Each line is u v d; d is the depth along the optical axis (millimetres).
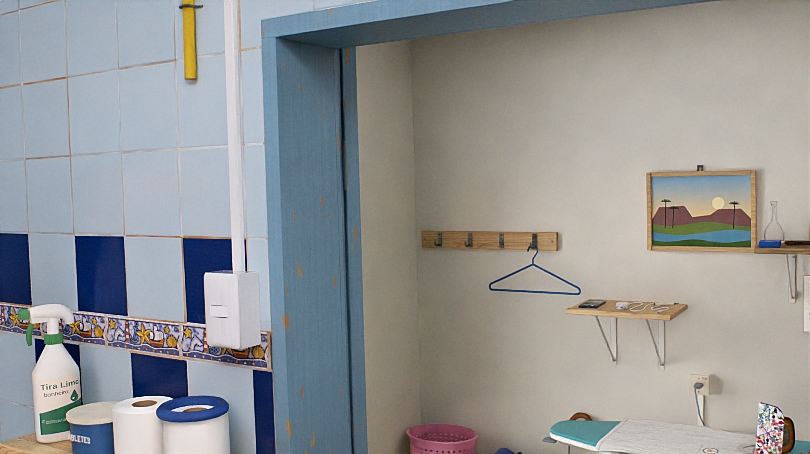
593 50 3176
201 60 1342
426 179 3612
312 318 1337
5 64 1642
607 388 3225
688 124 3001
